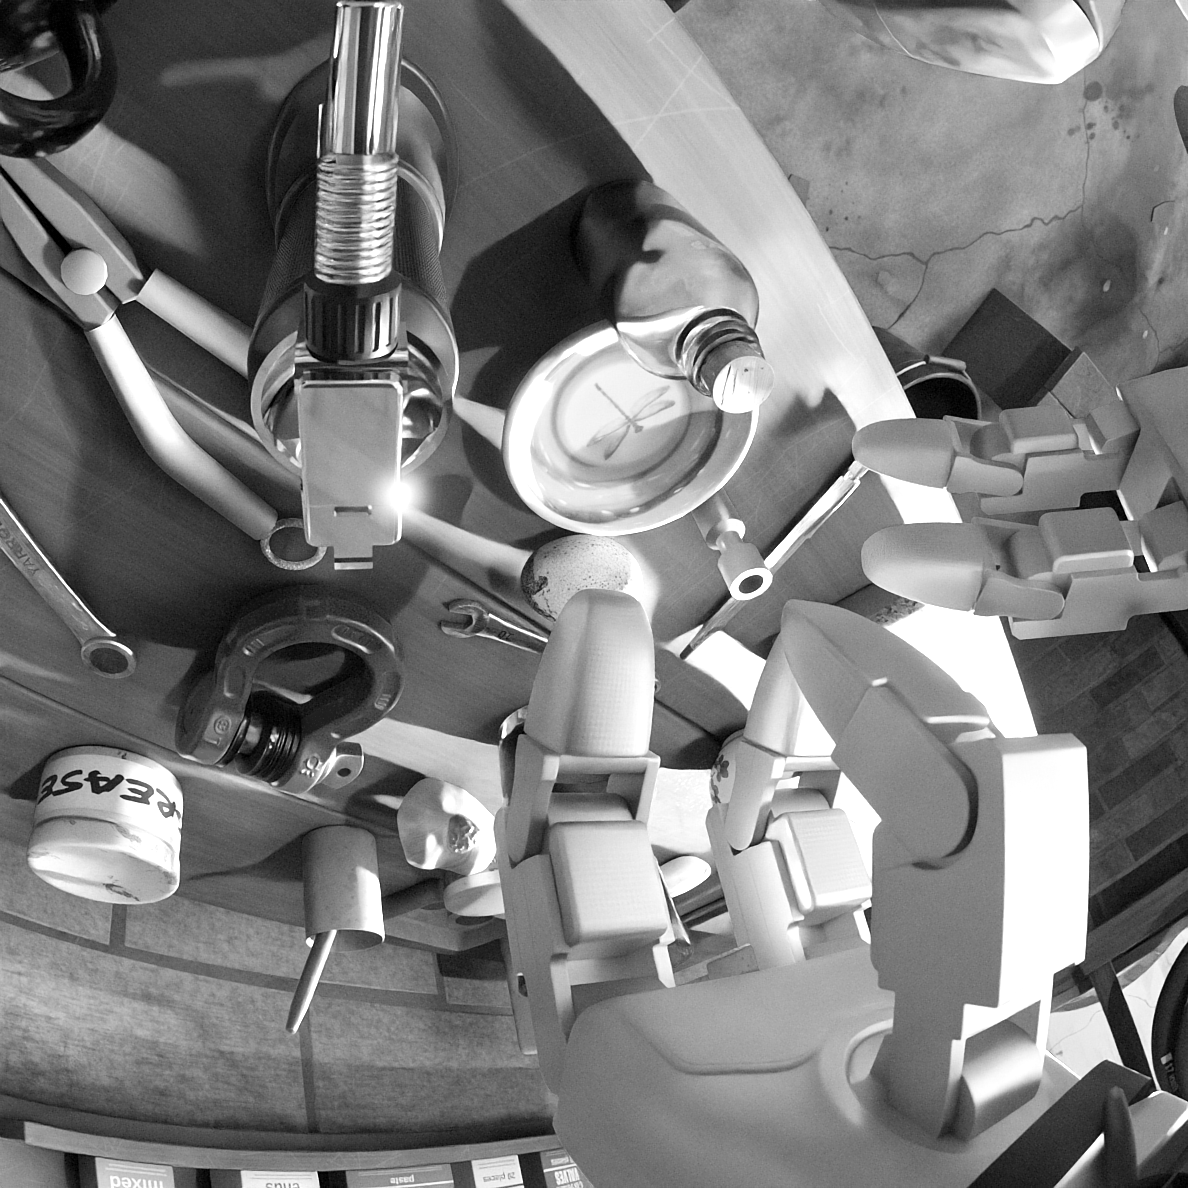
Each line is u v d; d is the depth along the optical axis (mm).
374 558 315
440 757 436
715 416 280
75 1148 282
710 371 163
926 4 366
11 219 171
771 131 990
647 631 149
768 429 305
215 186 194
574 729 140
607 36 185
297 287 126
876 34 457
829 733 115
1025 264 1219
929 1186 64
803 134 998
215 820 448
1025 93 956
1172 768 1351
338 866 453
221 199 198
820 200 1084
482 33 179
